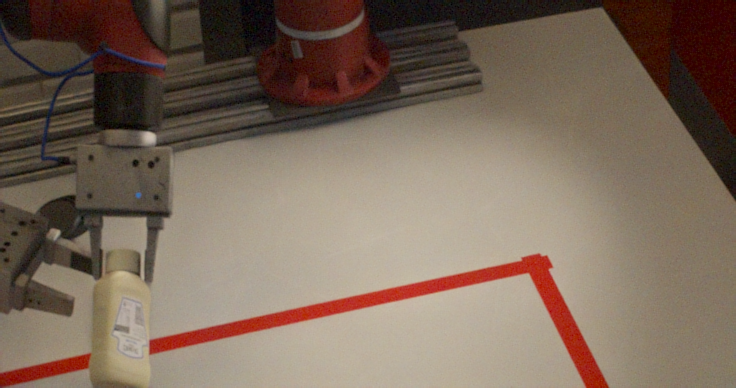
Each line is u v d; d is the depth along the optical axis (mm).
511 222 2182
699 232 2164
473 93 2429
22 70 2673
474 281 2086
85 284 2088
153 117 1773
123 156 1764
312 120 2364
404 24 4074
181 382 1943
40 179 2271
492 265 2112
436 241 2151
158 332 2014
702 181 2254
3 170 2241
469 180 2257
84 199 1758
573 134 2343
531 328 2016
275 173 2274
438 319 2029
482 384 1938
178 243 2153
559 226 2175
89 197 1757
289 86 2357
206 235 2165
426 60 2449
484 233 2164
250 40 4023
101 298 1754
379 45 2433
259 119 2334
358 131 2353
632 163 2287
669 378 1945
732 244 2144
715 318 2029
